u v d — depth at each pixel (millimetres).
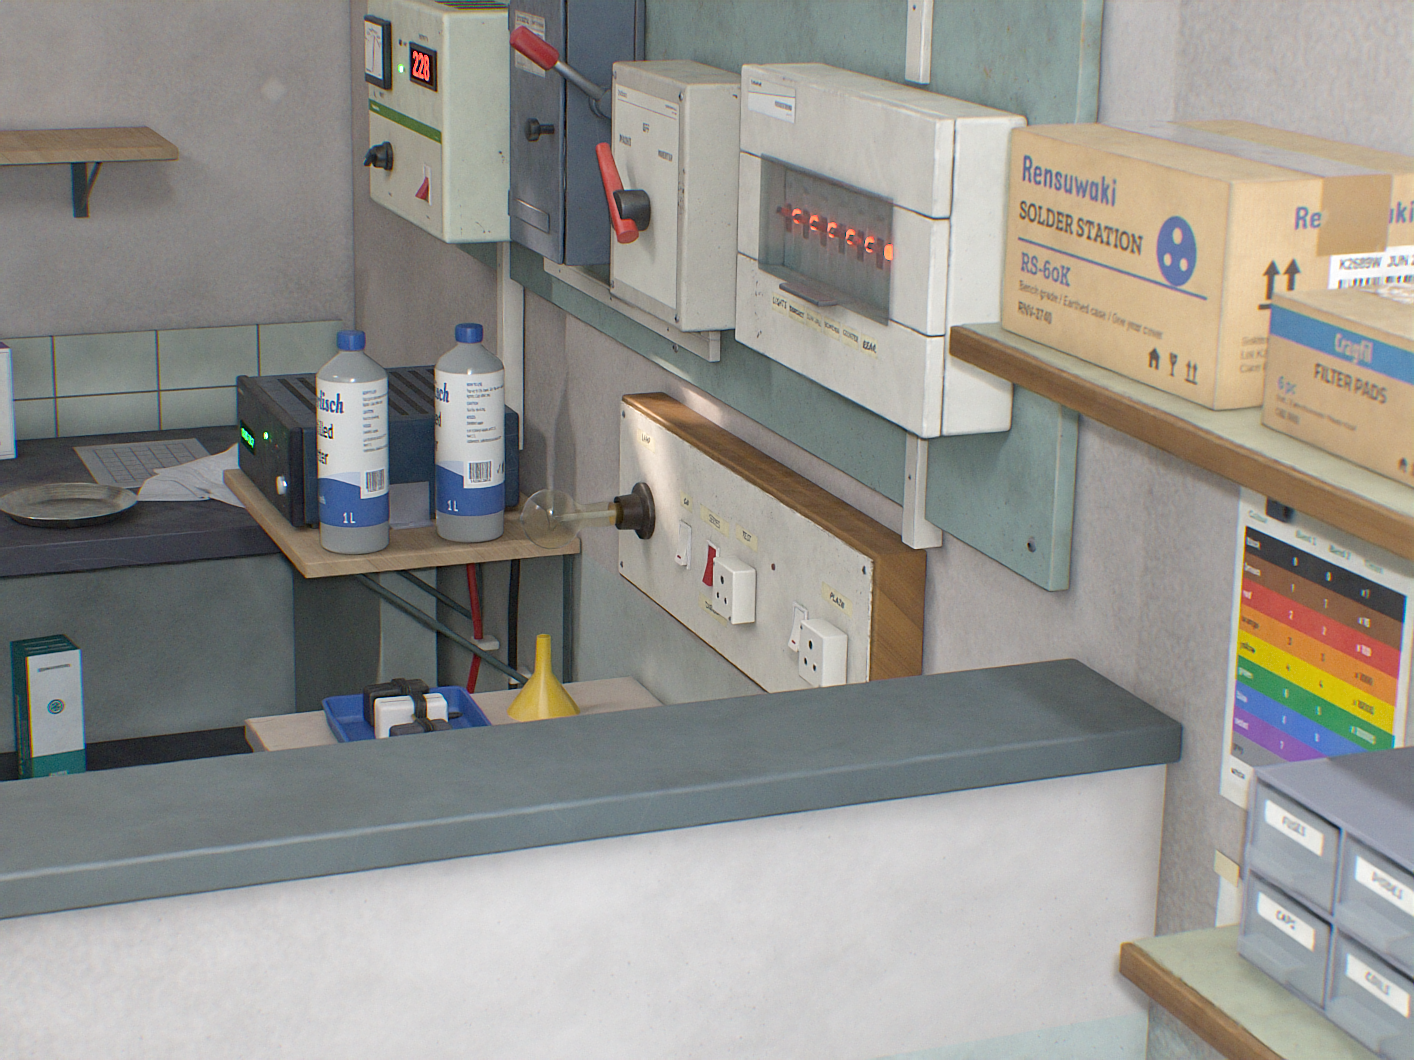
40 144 3650
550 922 1793
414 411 3199
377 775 1792
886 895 1890
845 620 2331
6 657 3981
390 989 1761
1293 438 1453
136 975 1690
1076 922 1959
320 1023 1748
